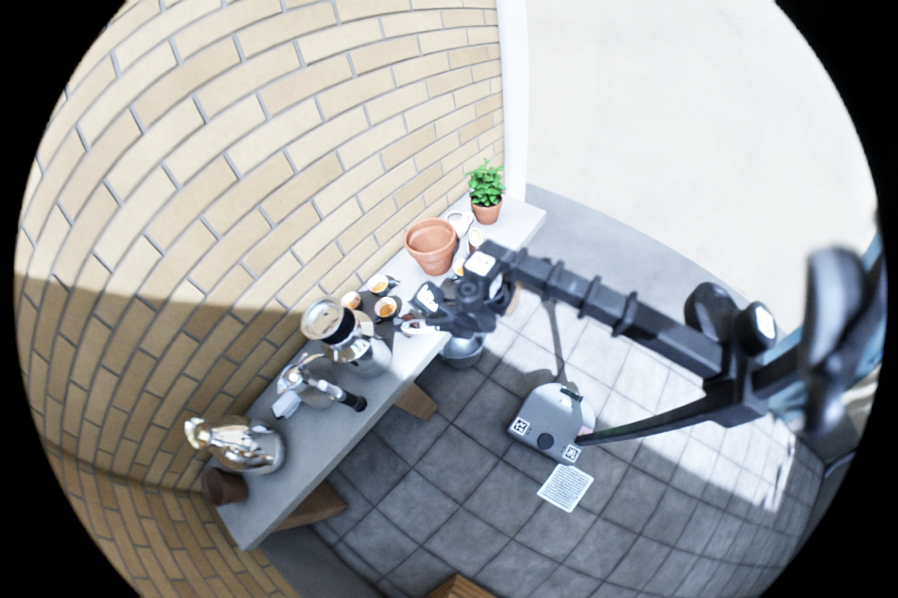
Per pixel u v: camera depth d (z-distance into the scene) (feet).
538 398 3.510
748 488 1.760
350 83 1.548
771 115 0.743
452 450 3.703
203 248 1.305
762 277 1.877
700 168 1.913
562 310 4.811
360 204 2.325
